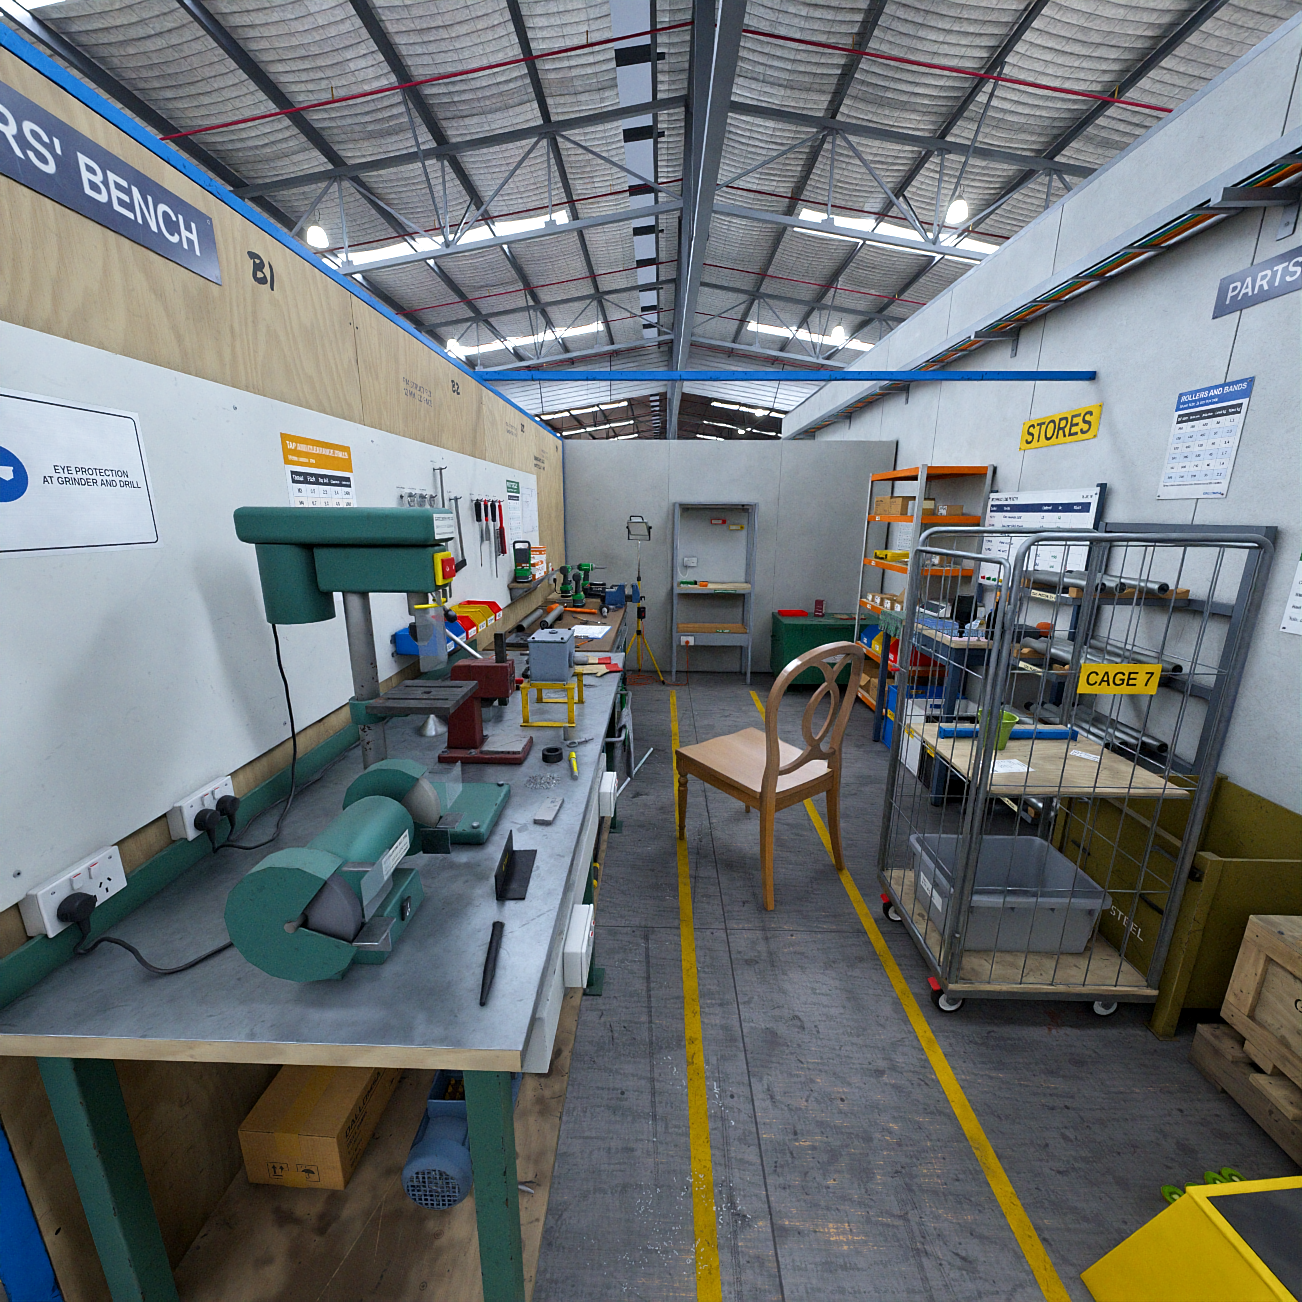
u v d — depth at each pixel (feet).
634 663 18.039
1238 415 6.651
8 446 2.460
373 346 5.666
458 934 2.871
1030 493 10.138
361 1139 3.771
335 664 4.963
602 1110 4.824
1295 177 5.968
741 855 8.422
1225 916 5.222
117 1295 2.824
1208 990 5.419
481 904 3.090
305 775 4.488
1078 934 5.742
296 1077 3.845
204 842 3.496
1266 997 4.800
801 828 9.152
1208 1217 3.185
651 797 10.117
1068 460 9.444
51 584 2.642
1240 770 6.593
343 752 5.018
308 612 3.501
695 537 16.955
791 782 7.473
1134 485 8.119
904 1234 4.007
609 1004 5.862
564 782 4.487
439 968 2.657
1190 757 7.215
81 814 2.792
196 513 3.460
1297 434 6.043
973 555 4.980
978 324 10.799
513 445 11.037
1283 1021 4.668
